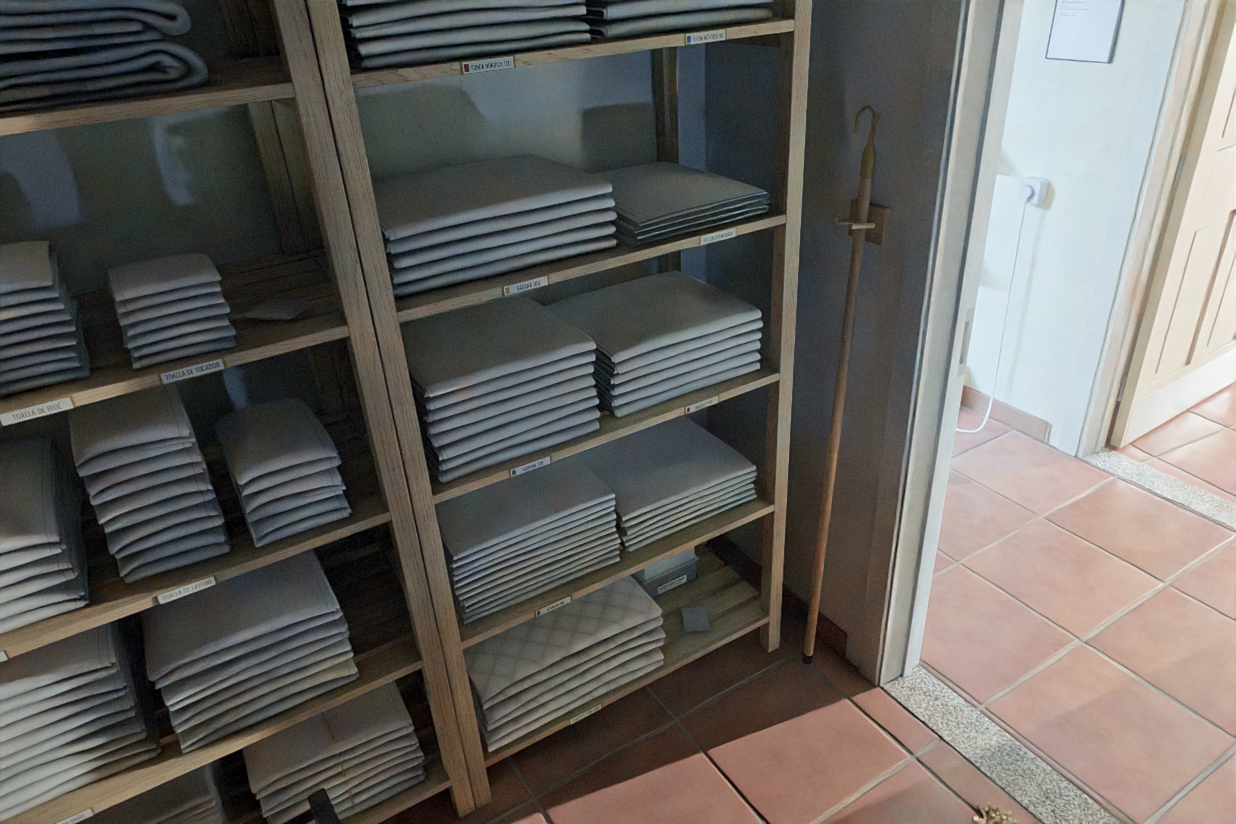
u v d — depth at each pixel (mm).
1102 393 3103
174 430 1378
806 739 2170
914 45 1616
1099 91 2757
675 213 1707
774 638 2422
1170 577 2616
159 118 1593
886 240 1811
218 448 1838
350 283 1382
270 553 1500
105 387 1254
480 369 1615
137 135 1586
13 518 1348
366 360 1448
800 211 1834
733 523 2130
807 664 2387
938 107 1597
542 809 2040
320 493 1532
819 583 2256
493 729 2016
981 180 1678
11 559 1314
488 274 1560
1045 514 2929
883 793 2022
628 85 2072
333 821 871
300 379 1932
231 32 1552
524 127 1975
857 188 1845
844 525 2231
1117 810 1953
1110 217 2837
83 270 1625
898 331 1850
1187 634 2408
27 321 1214
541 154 2024
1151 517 2878
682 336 1846
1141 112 2656
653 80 2103
